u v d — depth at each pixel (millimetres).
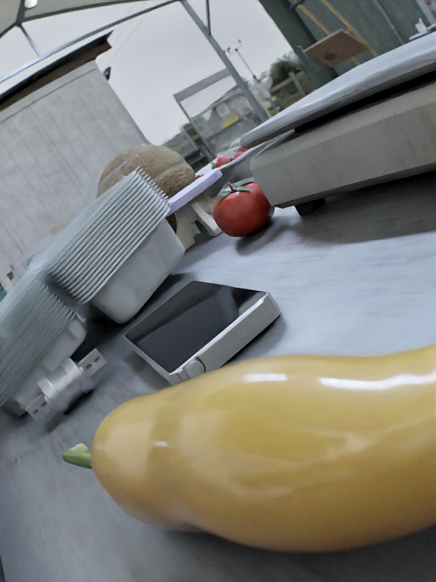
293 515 75
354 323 190
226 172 730
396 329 168
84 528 167
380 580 83
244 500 80
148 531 146
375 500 69
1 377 329
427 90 215
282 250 328
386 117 242
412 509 68
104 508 173
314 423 77
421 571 79
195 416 95
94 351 308
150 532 145
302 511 74
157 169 592
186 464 92
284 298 255
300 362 91
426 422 69
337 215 323
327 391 80
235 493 81
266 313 231
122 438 120
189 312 282
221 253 421
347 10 3548
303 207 368
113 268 384
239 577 108
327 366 86
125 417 126
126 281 393
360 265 233
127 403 137
